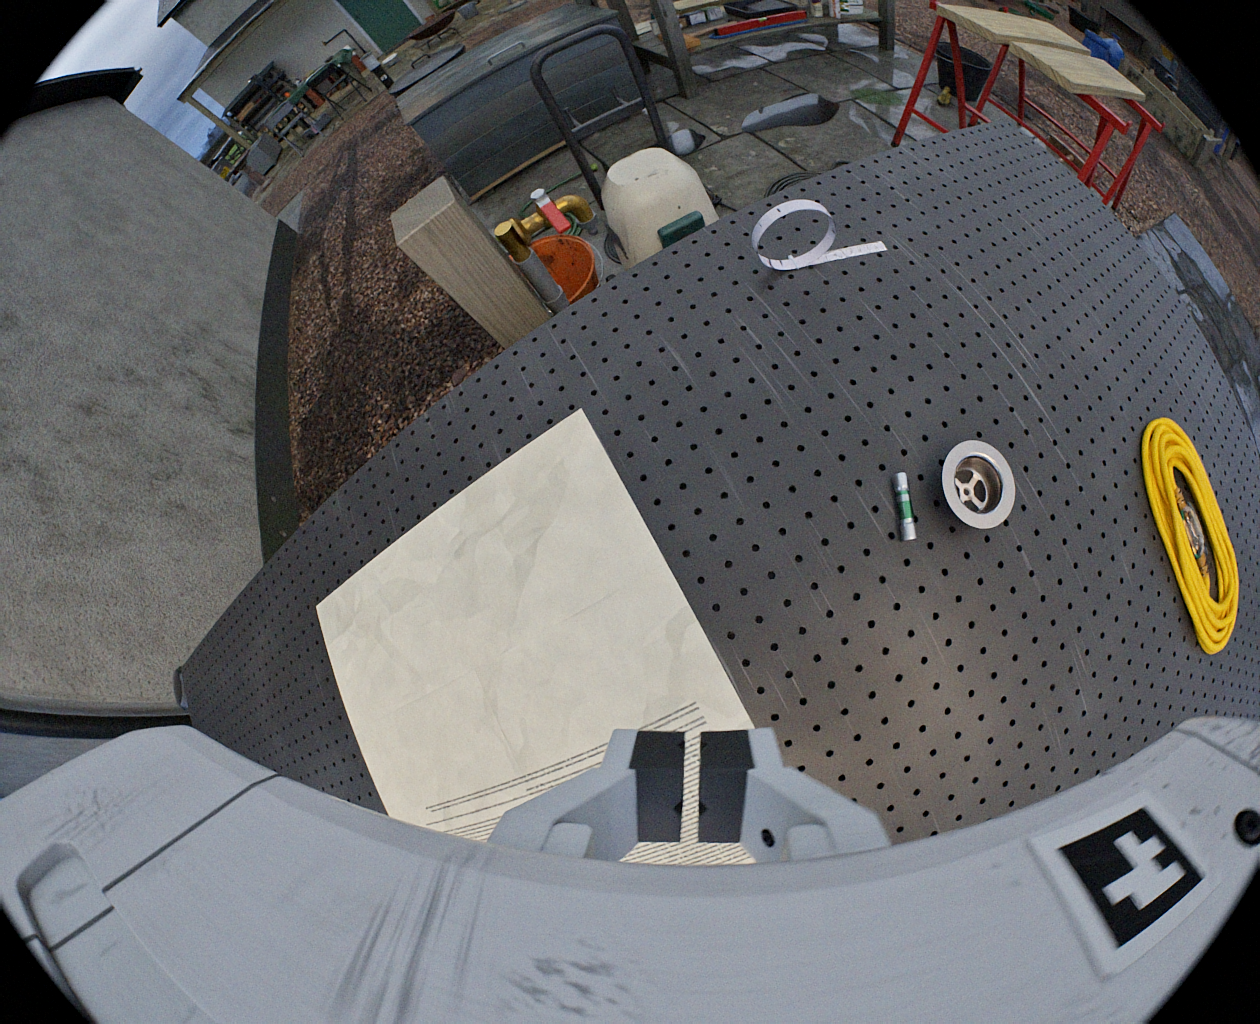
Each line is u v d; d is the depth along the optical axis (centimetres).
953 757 26.6
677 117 148.2
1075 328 27.5
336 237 214.3
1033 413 28.8
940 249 34.2
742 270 39.9
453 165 145.2
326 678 46.9
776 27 118.5
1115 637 22.5
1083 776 20.8
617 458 40.1
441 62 132.0
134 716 68.8
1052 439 27.8
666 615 36.2
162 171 107.3
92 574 66.3
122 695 63.1
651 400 40.2
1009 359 30.2
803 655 32.4
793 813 5.5
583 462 41.0
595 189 88.1
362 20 322.8
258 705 51.2
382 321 172.6
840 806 5.2
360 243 199.3
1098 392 26.1
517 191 164.6
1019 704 25.4
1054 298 28.7
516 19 255.4
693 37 124.6
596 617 37.9
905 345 33.8
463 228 46.2
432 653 42.3
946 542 30.3
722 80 147.5
